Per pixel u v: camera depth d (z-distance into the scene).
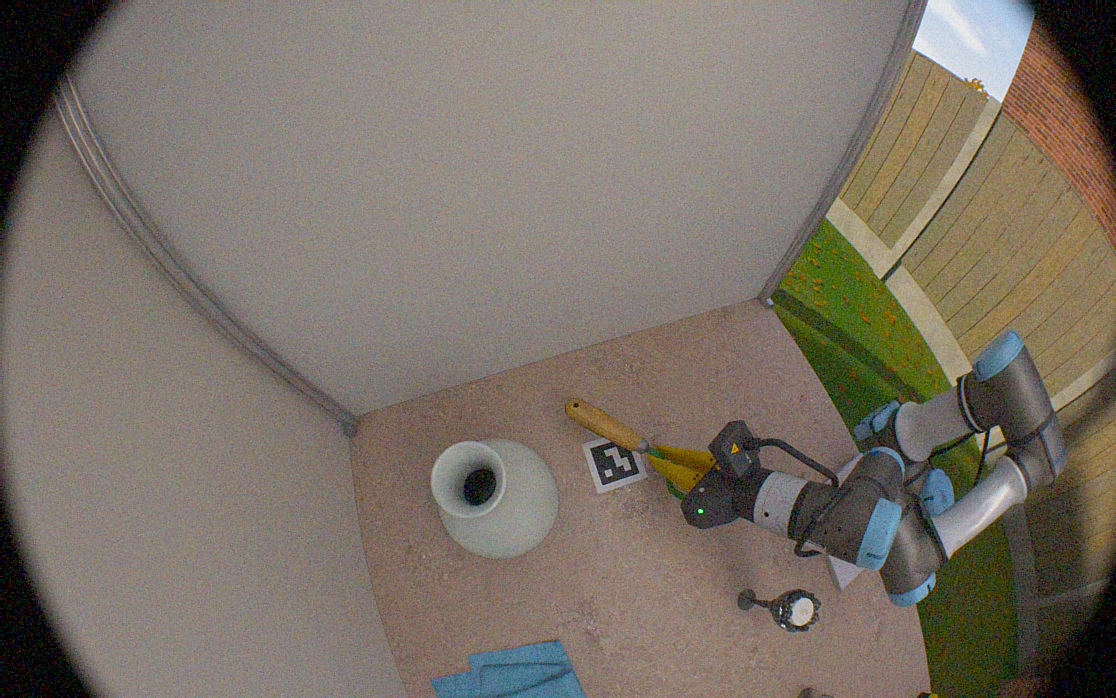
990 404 0.161
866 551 0.170
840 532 0.195
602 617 0.400
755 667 0.340
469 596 0.408
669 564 0.440
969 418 0.192
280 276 0.262
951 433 0.225
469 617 0.392
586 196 0.339
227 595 0.148
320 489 0.379
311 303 0.310
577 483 0.504
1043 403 0.096
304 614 0.233
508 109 0.229
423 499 0.479
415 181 0.254
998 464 0.145
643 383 0.594
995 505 0.128
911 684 0.230
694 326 0.663
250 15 0.070
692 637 0.379
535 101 0.230
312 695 0.165
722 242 0.489
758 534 0.457
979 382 0.179
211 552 0.154
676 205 0.390
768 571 0.424
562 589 0.421
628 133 0.283
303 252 0.256
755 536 0.456
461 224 0.314
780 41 0.202
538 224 0.351
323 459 0.415
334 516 0.387
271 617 0.185
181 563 0.115
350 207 0.246
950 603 0.749
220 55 0.079
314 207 0.227
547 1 0.155
